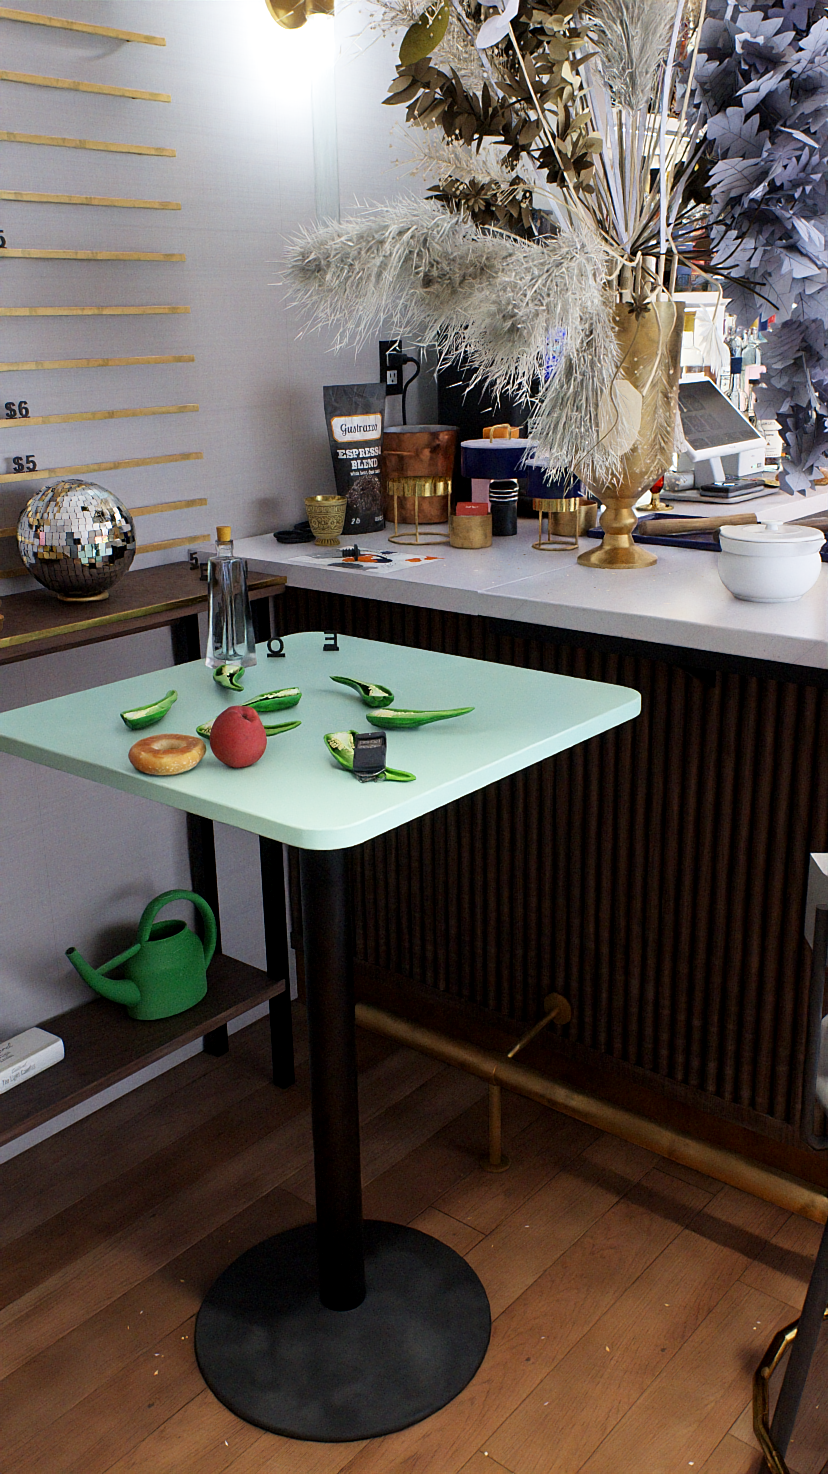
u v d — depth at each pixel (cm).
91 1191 239.6
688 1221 228.7
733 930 223.1
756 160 203.6
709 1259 219.7
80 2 216.8
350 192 270.5
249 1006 255.4
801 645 179.0
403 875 270.7
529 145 197.7
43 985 247.6
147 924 245.6
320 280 171.3
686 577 219.0
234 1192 238.3
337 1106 191.8
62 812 243.4
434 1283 212.3
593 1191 236.7
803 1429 187.2
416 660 198.7
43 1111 221.1
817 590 207.0
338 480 264.2
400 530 271.2
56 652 232.0
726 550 200.0
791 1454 183.3
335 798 143.2
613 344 197.8
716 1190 236.4
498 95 192.1
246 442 261.2
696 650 192.8
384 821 139.6
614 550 229.5
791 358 217.1
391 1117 259.1
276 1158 247.4
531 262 172.7
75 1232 229.1
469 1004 267.8
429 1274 214.3
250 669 195.5
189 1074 275.2
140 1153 249.9
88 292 227.4
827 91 209.6
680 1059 237.3
